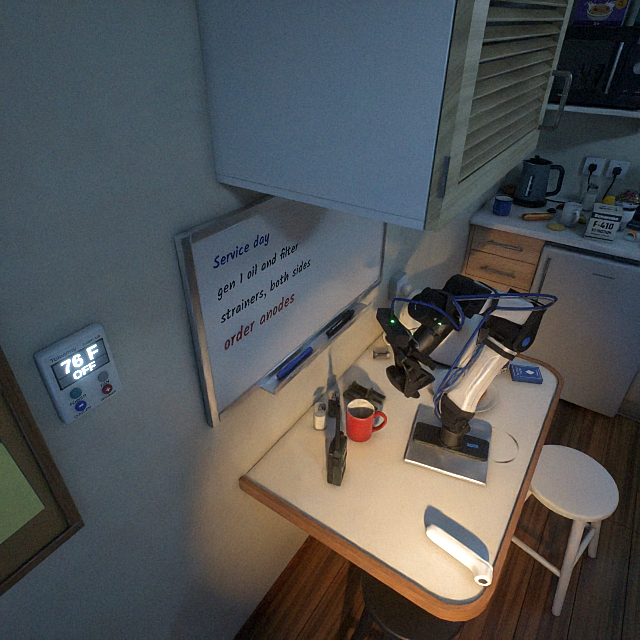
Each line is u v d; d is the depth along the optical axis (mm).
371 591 1225
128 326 727
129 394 773
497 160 742
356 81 566
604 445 2229
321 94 601
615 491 1487
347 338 1468
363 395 1432
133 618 983
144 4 586
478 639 1526
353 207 652
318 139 634
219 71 676
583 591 1655
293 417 1322
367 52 542
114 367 701
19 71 496
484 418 1360
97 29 549
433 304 907
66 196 581
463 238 2282
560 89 1968
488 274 2381
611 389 2250
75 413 668
